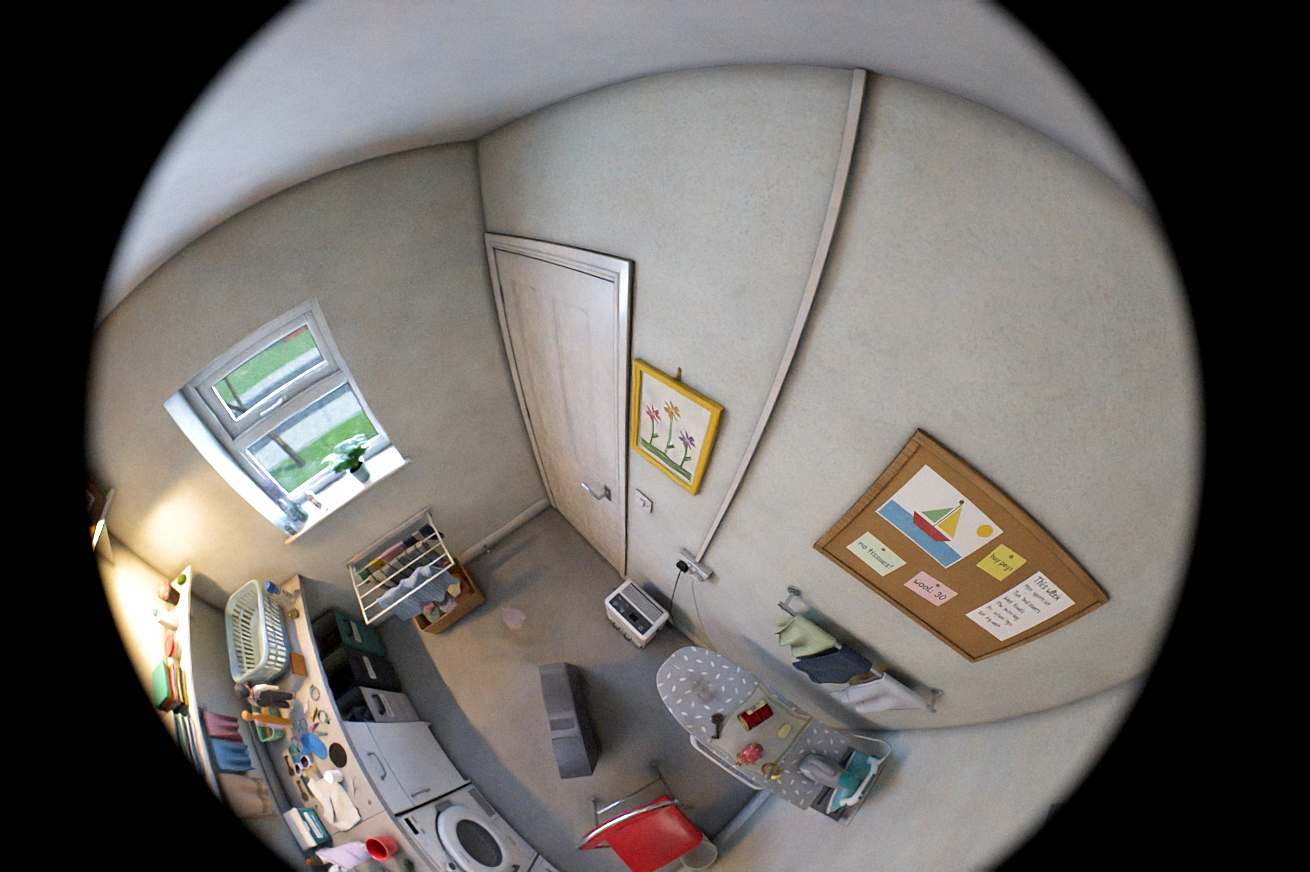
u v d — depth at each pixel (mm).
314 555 1030
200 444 434
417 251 890
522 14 121
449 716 1251
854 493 525
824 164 287
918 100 145
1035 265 152
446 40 130
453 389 1358
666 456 926
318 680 645
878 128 207
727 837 773
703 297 565
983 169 144
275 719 362
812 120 255
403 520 1456
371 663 1187
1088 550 157
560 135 543
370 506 1245
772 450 634
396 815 410
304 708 520
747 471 720
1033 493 245
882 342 370
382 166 592
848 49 129
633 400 878
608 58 262
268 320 550
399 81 182
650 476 1068
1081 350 136
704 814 950
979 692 375
